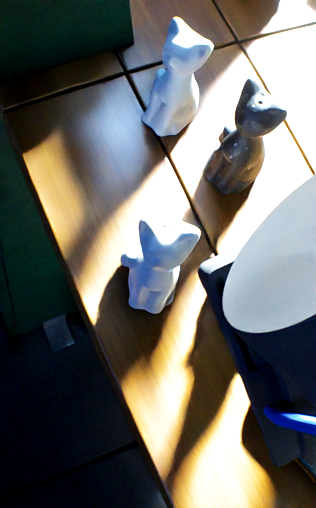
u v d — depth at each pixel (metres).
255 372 0.271
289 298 0.143
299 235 0.160
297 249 0.156
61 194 0.533
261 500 0.483
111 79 0.574
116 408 1.424
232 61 0.600
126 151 0.554
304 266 0.148
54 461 1.368
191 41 0.472
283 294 0.146
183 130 0.568
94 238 0.526
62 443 1.383
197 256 0.535
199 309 0.522
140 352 0.504
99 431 1.403
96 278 0.517
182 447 0.487
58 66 0.570
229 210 0.552
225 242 0.542
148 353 0.505
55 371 1.429
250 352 0.271
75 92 0.564
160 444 0.485
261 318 0.146
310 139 0.586
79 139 0.551
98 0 0.506
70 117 0.556
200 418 0.495
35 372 1.421
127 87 0.573
